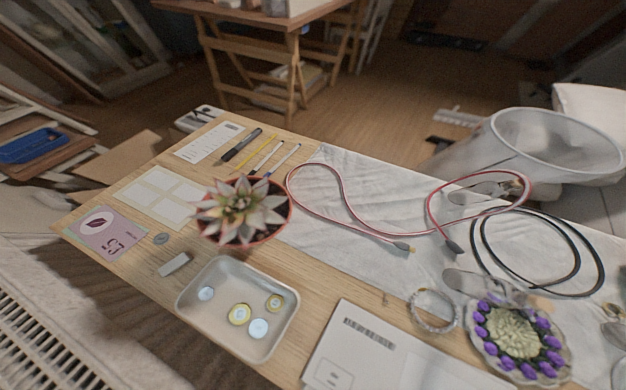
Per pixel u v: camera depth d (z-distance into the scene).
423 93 1.731
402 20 2.251
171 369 0.212
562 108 0.792
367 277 0.241
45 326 0.203
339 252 0.259
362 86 1.788
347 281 0.239
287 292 0.227
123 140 1.329
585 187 0.909
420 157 1.269
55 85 1.496
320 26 2.737
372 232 0.276
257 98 1.231
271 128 0.408
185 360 0.231
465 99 1.682
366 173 0.339
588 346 0.205
